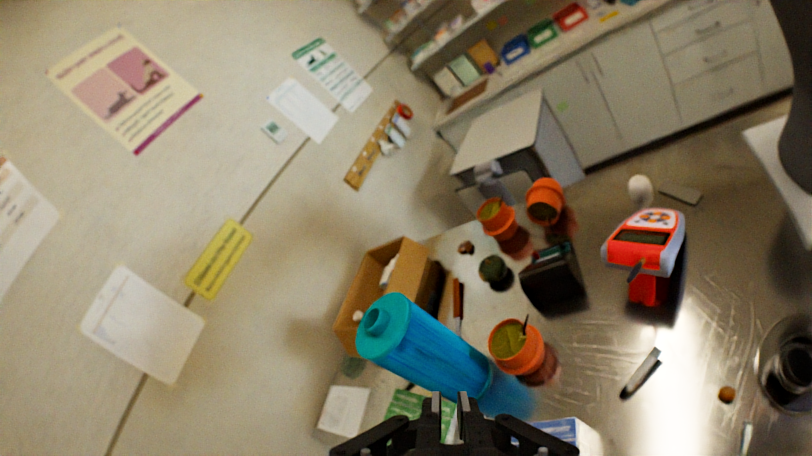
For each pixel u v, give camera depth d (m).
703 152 0.432
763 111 0.327
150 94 0.739
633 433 0.303
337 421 0.781
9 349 0.338
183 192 0.776
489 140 1.234
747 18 0.619
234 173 0.910
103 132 0.619
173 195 0.752
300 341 0.921
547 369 0.476
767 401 0.176
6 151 0.392
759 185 0.304
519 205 0.809
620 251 0.373
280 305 0.910
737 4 0.609
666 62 1.025
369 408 0.733
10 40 0.361
